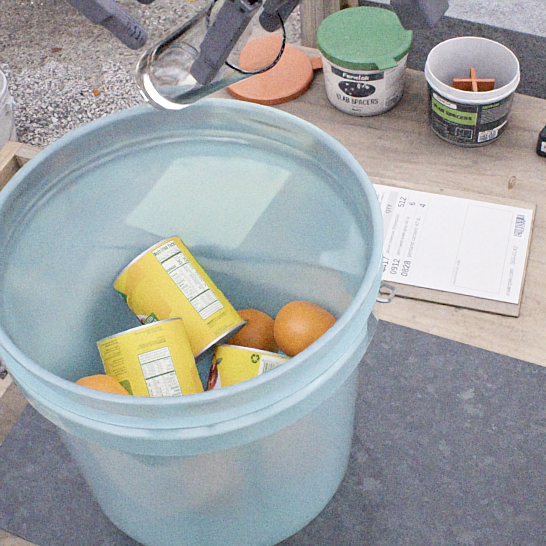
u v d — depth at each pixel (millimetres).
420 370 993
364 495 907
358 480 917
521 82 1532
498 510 887
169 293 879
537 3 1472
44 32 2747
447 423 951
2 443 966
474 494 900
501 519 881
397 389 980
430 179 1170
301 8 1385
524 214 1116
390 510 895
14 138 2404
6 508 918
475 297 1046
